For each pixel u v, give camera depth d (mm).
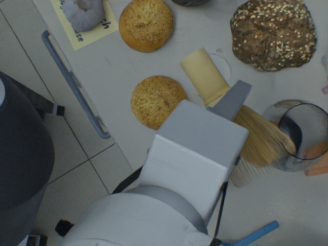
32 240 1621
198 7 887
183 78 882
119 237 335
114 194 375
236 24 863
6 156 250
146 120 852
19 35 1790
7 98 261
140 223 347
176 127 392
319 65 884
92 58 882
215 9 887
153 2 855
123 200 365
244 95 500
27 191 257
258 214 873
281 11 846
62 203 1766
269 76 883
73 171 1771
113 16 885
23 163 257
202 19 886
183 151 378
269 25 843
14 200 251
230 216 872
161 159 386
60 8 885
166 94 844
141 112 849
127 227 342
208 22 886
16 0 1795
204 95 533
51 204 1766
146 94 845
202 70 529
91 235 338
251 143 526
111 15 885
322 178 876
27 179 258
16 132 257
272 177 875
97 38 883
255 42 854
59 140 1776
